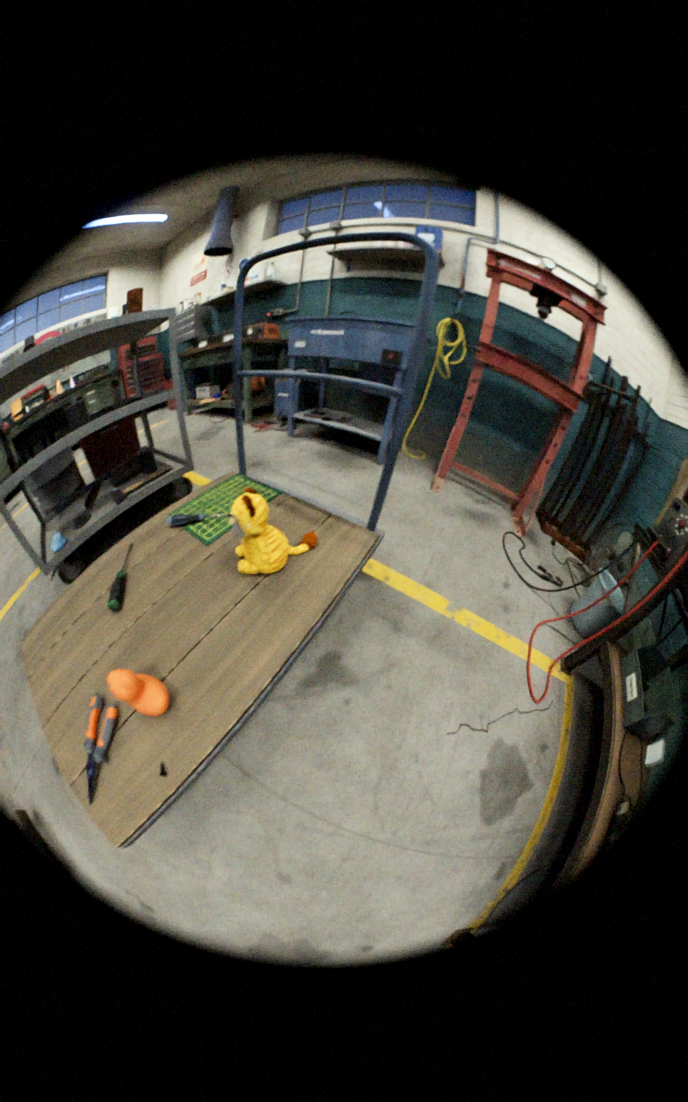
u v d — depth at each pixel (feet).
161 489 3.383
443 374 3.894
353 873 0.576
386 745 1.385
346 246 1.931
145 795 0.523
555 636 2.047
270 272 3.040
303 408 5.763
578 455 2.700
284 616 1.398
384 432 3.992
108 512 1.995
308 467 4.116
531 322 1.687
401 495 3.767
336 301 3.633
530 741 1.213
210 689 1.038
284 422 6.104
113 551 1.571
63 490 2.219
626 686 0.655
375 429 4.592
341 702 1.621
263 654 1.220
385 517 3.274
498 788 0.963
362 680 1.756
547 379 1.895
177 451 4.528
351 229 1.565
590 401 1.461
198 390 6.543
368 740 1.415
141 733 0.767
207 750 0.811
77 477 2.506
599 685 1.399
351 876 0.553
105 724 0.671
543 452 2.995
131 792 0.500
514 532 3.558
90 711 0.679
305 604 1.470
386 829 0.877
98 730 0.670
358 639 2.010
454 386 3.946
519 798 0.809
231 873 0.474
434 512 3.544
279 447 4.715
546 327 1.520
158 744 0.759
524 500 3.596
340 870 0.604
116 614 1.206
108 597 1.275
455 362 3.273
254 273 3.108
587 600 1.944
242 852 0.657
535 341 1.968
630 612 0.844
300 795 1.085
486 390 3.547
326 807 1.027
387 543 2.901
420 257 1.699
